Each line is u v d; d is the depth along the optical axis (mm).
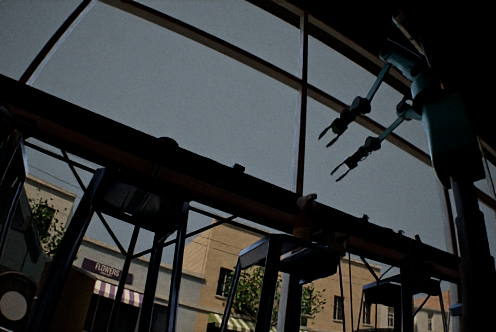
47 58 1658
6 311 3622
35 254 4232
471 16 3560
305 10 3210
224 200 1600
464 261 1010
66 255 747
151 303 1104
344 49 3549
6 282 3819
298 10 3183
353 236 1643
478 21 3536
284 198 1513
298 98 2517
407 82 3705
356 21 3706
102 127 1247
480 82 4378
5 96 1097
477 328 847
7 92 1108
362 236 1667
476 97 4640
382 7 3787
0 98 1082
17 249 4116
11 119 920
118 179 932
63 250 764
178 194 1015
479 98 4596
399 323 1598
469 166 1221
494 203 3546
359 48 3447
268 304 986
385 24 3982
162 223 1215
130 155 1386
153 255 1195
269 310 969
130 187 1010
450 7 3546
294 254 1300
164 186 997
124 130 1255
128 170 948
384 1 3675
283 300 1695
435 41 3989
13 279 3894
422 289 1376
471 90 4509
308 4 3295
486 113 4823
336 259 1248
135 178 964
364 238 1668
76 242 1062
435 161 1230
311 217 1562
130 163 1439
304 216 1400
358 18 3790
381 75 1729
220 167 1393
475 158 1174
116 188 1031
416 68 1358
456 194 1176
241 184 1460
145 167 1449
